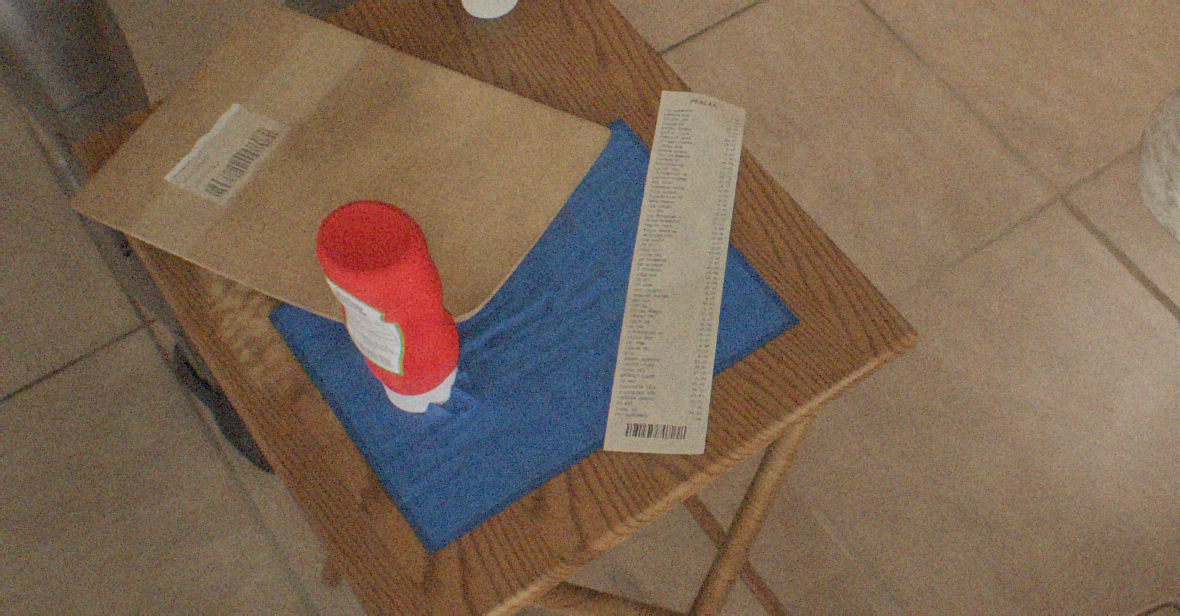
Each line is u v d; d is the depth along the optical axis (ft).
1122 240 6.454
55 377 6.069
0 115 6.777
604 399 3.524
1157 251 6.425
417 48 4.096
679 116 3.974
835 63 6.969
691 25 7.087
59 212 6.498
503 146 3.900
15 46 4.273
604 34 4.127
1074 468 5.882
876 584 5.624
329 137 3.915
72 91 4.424
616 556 5.677
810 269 3.724
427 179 3.844
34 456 5.882
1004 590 5.615
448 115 3.953
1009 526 5.751
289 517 5.753
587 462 3.442
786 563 5.666
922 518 5.766
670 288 3.684
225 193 3.816
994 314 6.253
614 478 3.421
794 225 3.794
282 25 4.120
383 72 4.031
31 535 5.707
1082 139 6.742
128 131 3.939
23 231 6.444
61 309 6.238
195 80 4.014
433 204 3.801
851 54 6.999
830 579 5.634
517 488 3.403
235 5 7.136
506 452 3.450
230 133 3.920
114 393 6.032
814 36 7.056
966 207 6.541
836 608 5.574
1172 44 7.043
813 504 5.795
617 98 4.008
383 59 4.054
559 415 3.502
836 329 3.633
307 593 5.592
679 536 5.721
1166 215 2.877
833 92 6.877
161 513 5.758
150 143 3.900
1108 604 5.588
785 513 5.774
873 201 6.555
